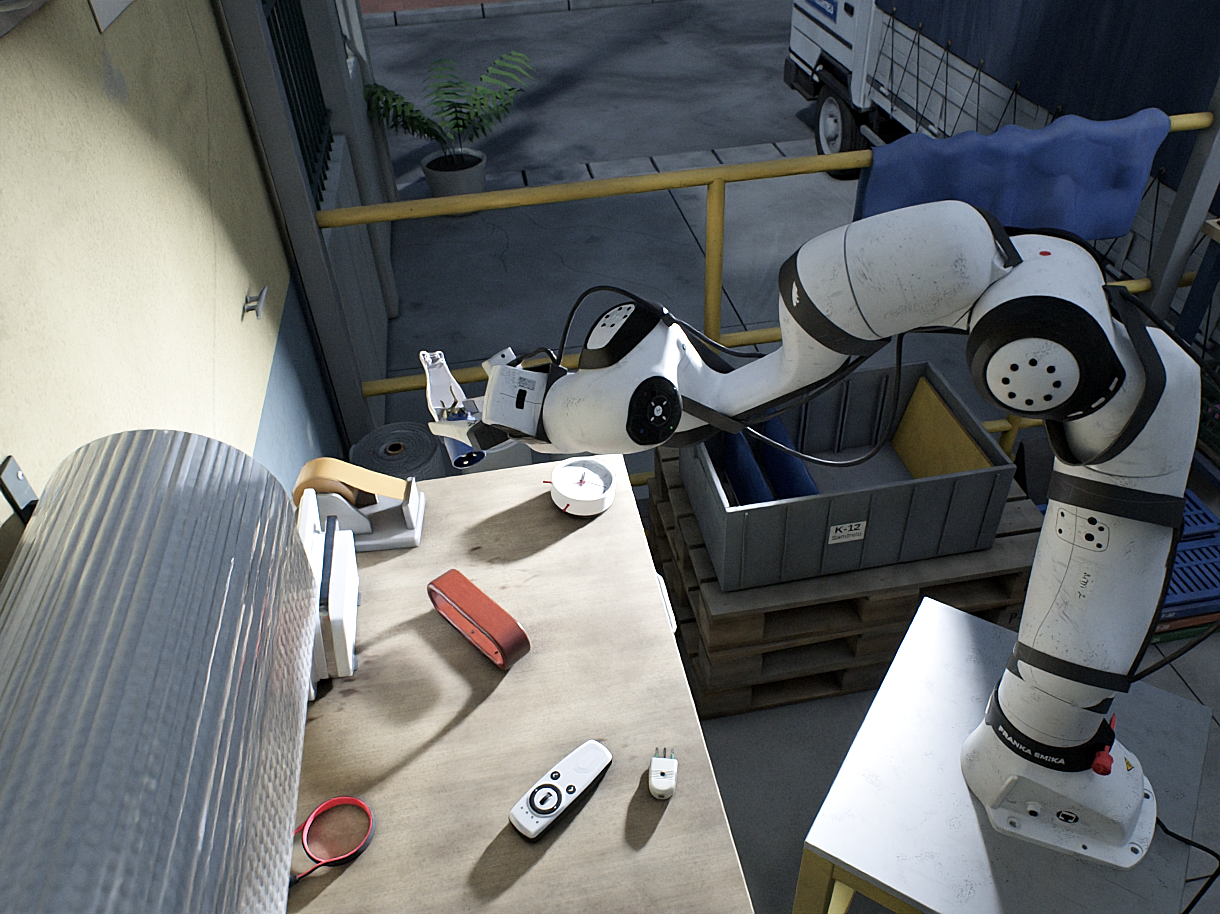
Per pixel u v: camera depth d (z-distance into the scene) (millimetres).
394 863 1006
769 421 2091
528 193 1996
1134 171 2199
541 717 1145
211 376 1347
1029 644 880
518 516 1432
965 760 1153
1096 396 733
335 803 1060
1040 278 746
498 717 1147
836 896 1586
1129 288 2458
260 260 1739
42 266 884
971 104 4541
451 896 976
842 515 1812
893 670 1279
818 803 1941
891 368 2105
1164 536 832
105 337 1002
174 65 1386
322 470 1337
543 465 1527
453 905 968
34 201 887
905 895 1040
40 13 959
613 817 1038
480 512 1443
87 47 1068
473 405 1161
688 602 2203
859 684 2131
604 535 1392
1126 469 791
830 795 1137
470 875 993
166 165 1284
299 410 1883
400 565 1360
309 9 4260
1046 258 774
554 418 950
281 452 1688
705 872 985
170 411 1163
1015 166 2143
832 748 2041
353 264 4257
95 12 1100
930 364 2103
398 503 1435
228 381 1427
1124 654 846
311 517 1204
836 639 2095
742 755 2036
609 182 2016
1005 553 1960
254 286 1667
